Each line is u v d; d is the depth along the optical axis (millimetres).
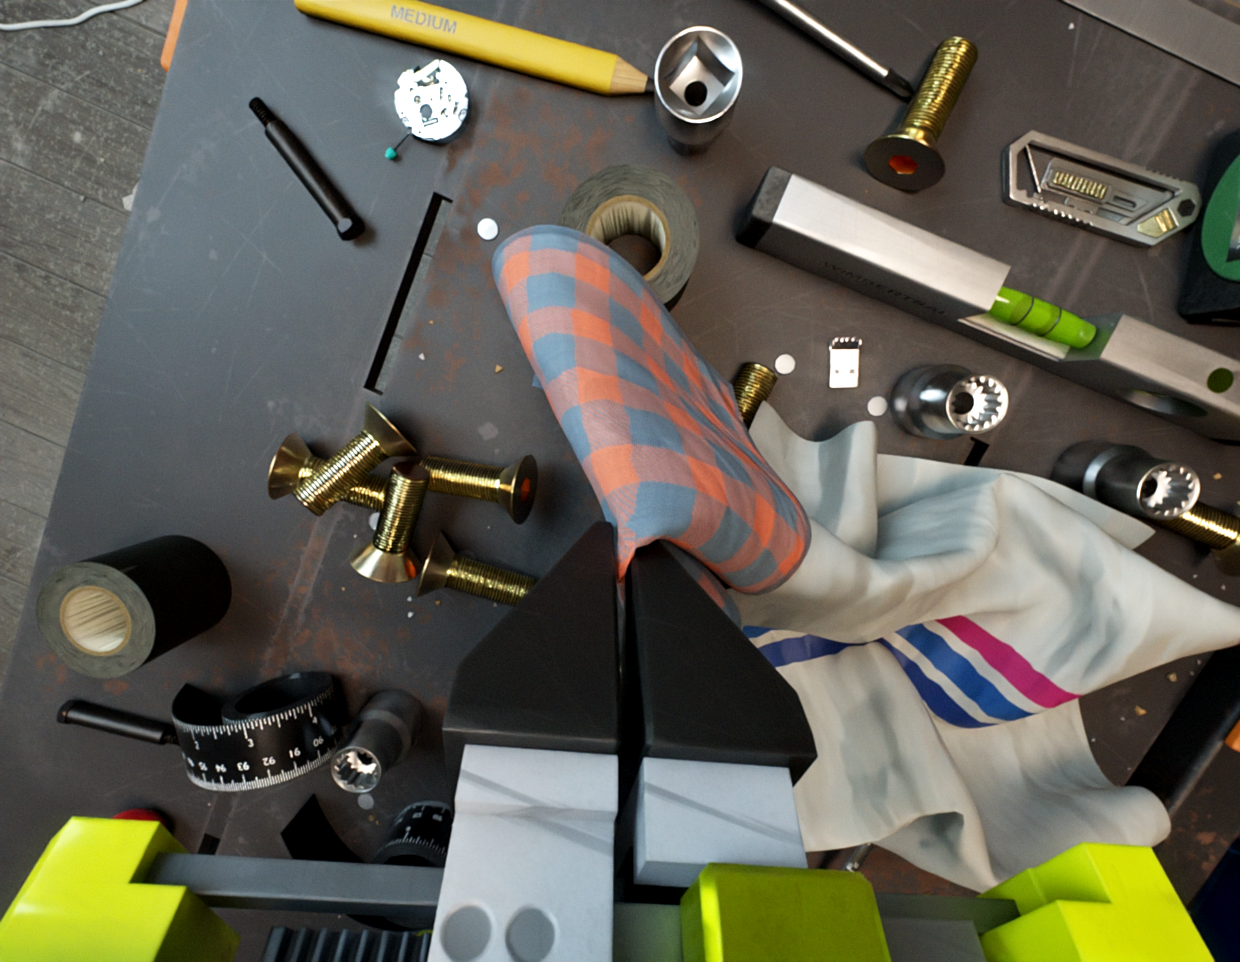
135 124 1009
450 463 274
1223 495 274
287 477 266
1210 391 227
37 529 1138
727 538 155
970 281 224
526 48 248
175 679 313
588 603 117
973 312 232
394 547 271
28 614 310
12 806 330
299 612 303
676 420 168
